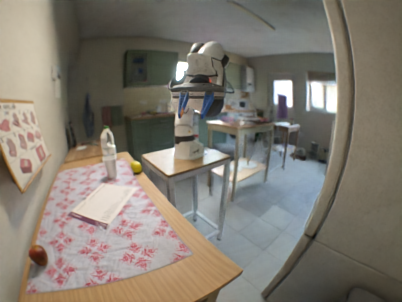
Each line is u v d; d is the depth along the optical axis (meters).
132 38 2.545
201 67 0.395
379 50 0.137
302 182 2.057
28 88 0.443
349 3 0.144
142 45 2.708
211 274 0.299
